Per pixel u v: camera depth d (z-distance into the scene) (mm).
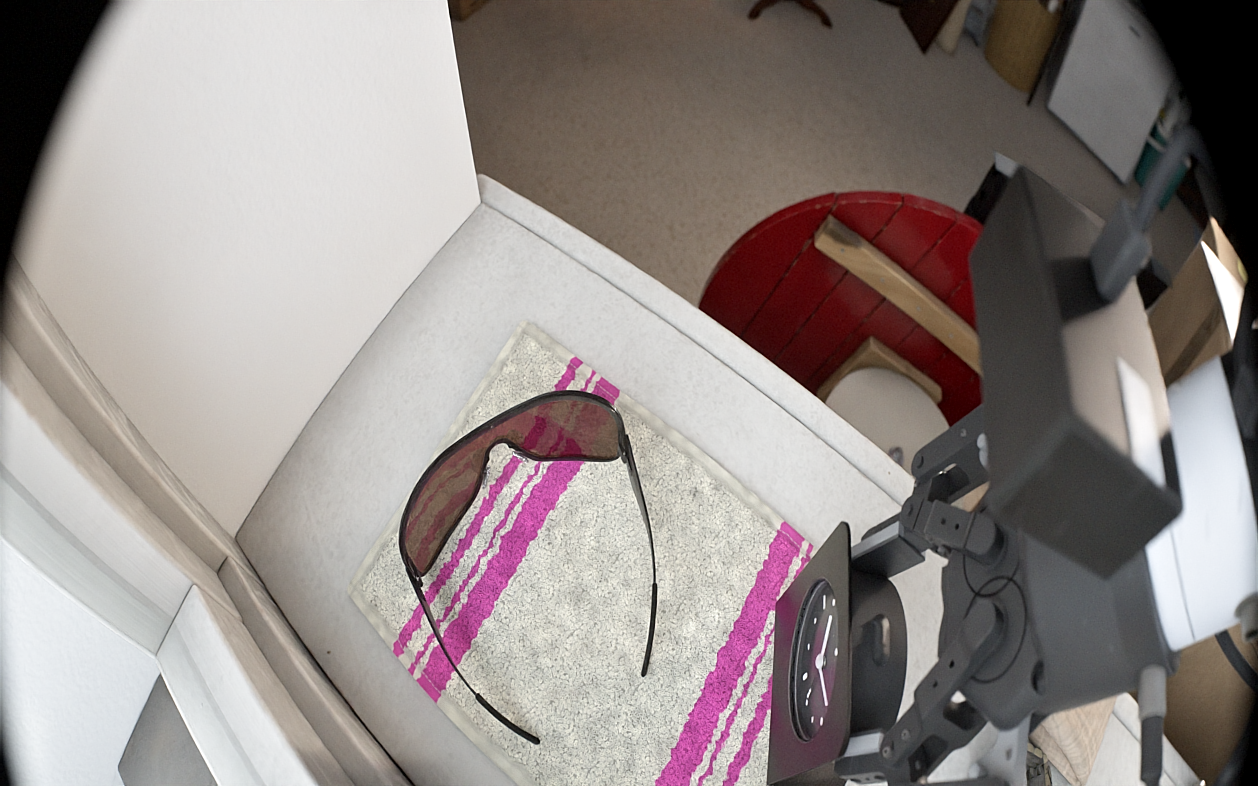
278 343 346
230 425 332
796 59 2027
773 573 362
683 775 322
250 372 332
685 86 1919
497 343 423
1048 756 313
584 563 363
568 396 333
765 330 1014
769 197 1716
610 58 1984
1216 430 92
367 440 397
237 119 240
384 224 390
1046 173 1921
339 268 369
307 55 261
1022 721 162
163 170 210
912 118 1938
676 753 326
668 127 1827
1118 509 91
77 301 187
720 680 340
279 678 289
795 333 996
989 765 170
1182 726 419
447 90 377
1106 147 1922
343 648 347
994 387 115
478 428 332
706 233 1652
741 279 935
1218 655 342
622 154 1773
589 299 437
